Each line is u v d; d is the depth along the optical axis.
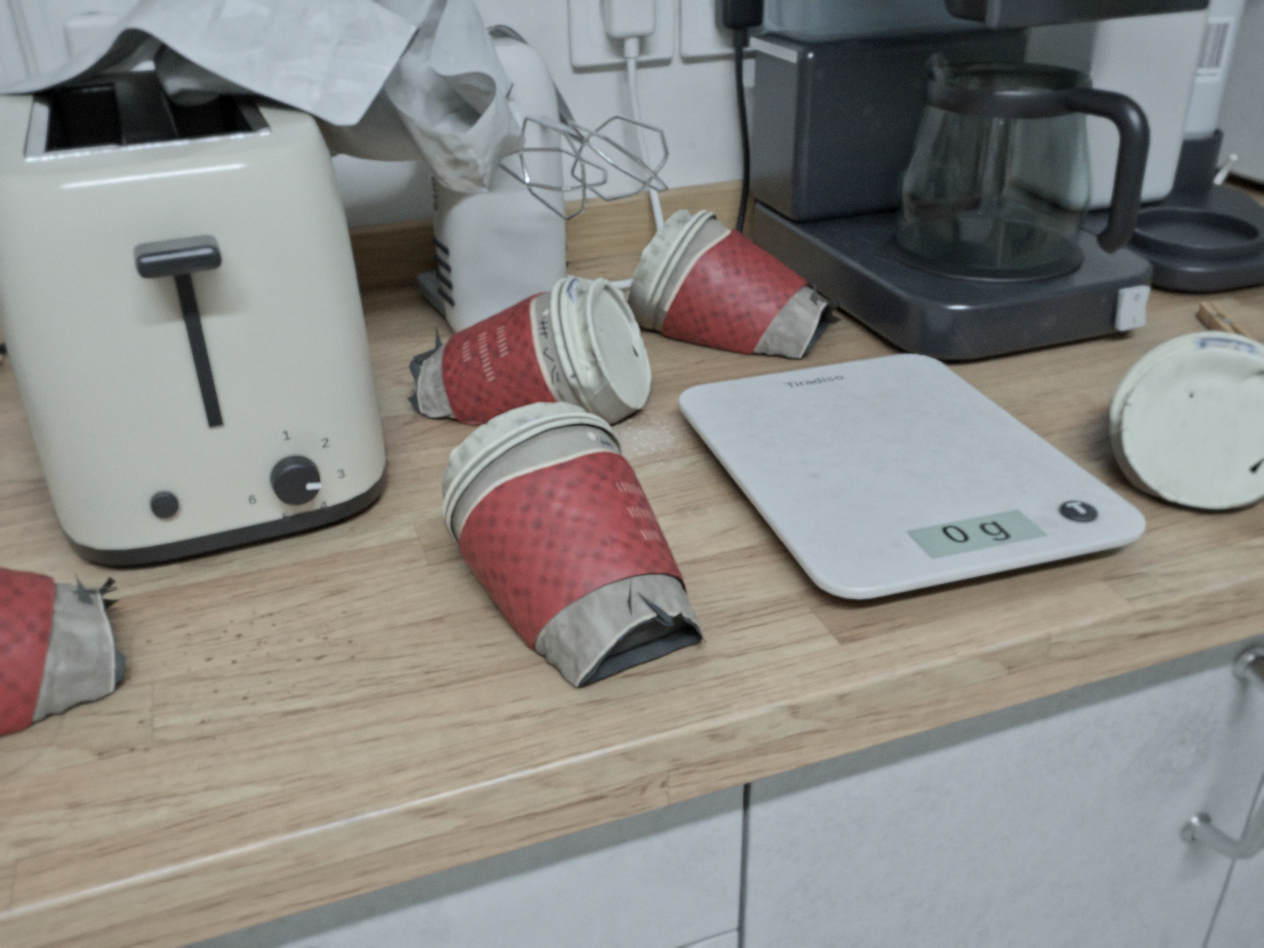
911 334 0.730
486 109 0.625
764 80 0.849
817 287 0.832
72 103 0.635
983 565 0.508
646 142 0.925
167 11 0.550
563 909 0.530
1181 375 0.565
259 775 0.429
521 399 0.653
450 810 0.423
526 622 0.481
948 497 0.558
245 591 0.534
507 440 0.500
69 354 0.491
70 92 0.632
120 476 0.520
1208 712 0.638
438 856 0.432
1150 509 0.578
